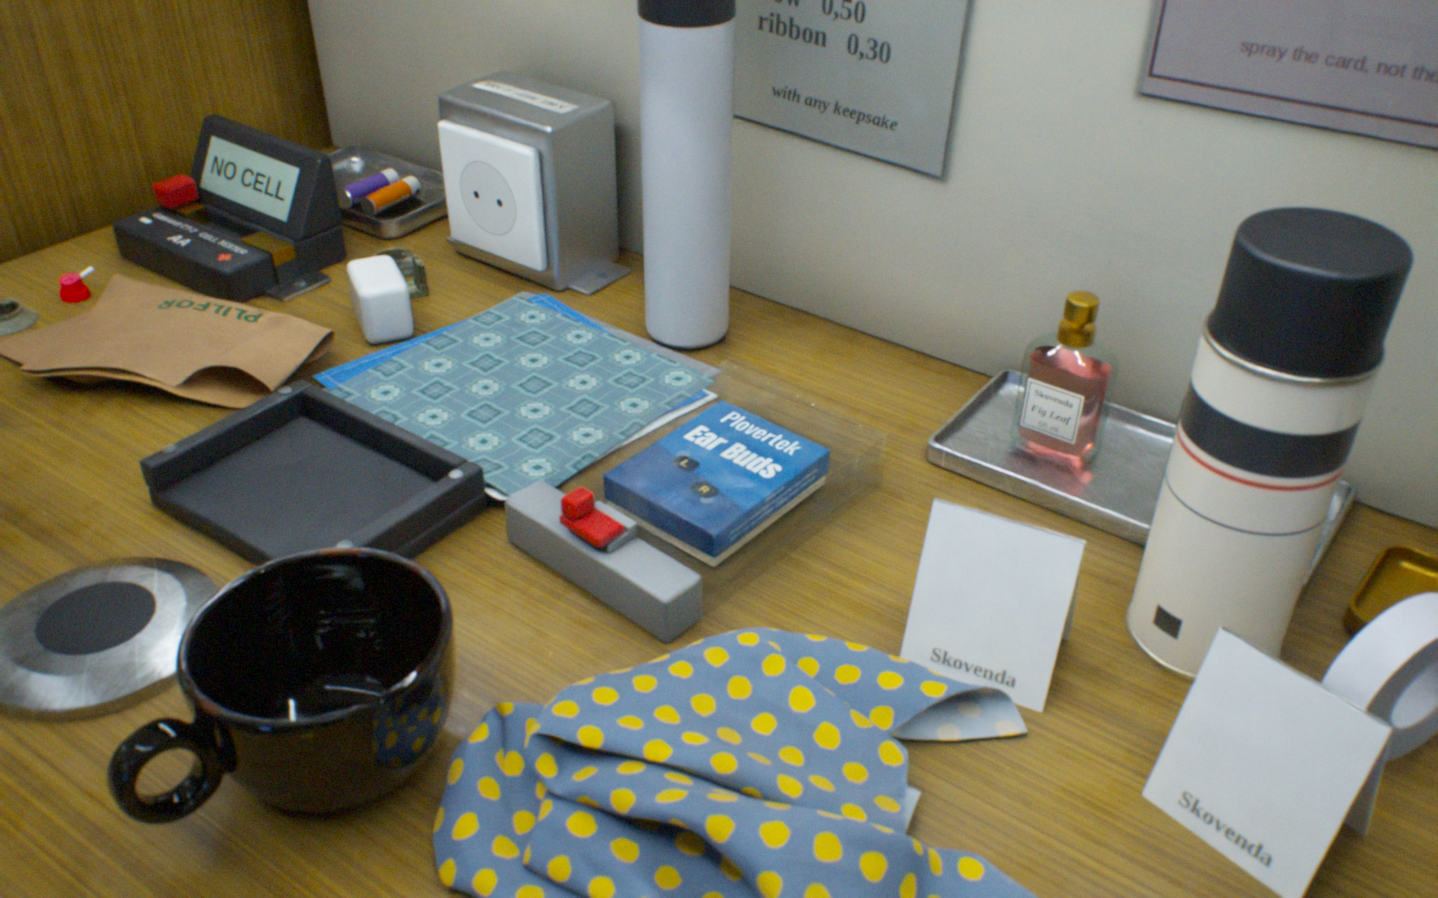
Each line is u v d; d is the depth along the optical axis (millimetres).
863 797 495
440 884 481
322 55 1026
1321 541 651
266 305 844
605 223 880
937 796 518
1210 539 536
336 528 634
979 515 549
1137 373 726
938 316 788
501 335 808
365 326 795
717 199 752
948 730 542
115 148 943
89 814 506
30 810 508
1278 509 518
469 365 777
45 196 914
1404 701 539
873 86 740
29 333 794
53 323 819
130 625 575
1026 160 707
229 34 985
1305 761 474
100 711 548
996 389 763
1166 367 714
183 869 486
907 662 557
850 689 546
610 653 582
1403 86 584
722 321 804
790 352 807
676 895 462
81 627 574
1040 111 690
